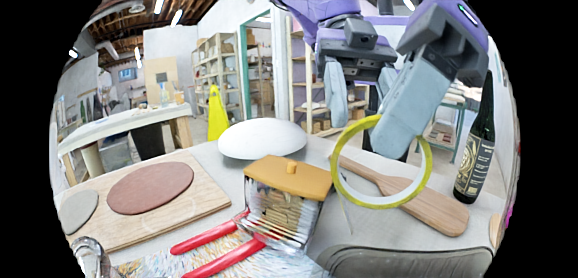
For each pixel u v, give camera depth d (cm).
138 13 309.9
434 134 221.6
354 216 24.3
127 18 309.6
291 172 19.4
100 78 579.3
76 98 337.3
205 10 456.5
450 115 390.2
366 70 22.1
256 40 626.3
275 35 242.8
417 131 10.8
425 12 7.4
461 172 22.5
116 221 20.4
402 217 22.6
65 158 95.6
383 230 21.1
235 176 36.4
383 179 30.0
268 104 674.1
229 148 37.9
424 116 10.3
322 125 294.3
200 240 19.3
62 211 15.5
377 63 19.4
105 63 644.0
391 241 19.2
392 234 20.2
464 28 5.3
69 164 101.2
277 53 251.4
